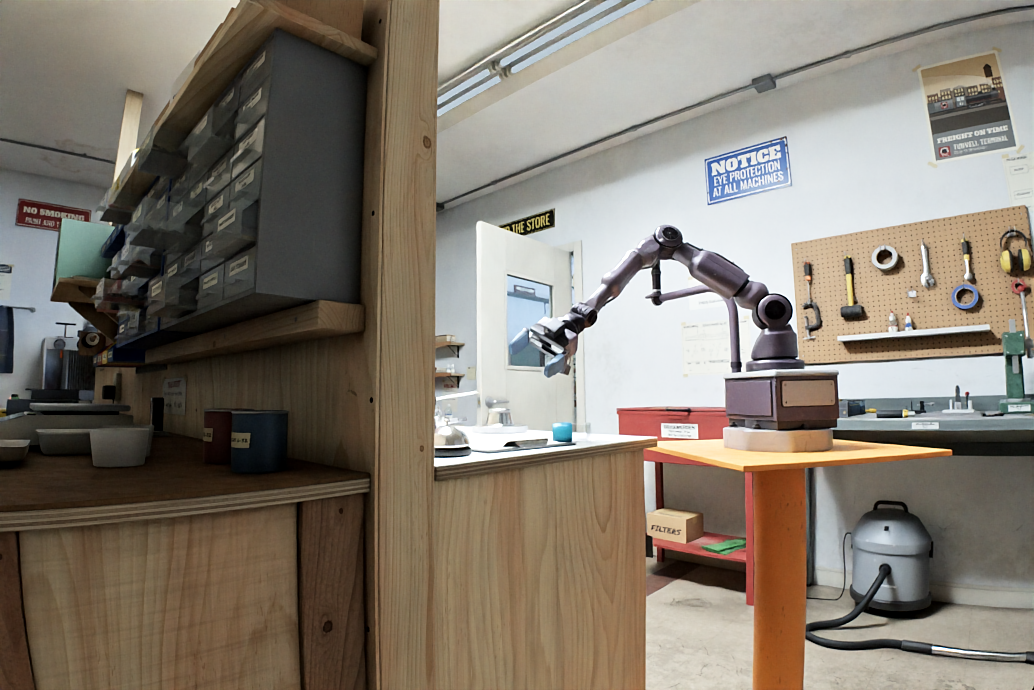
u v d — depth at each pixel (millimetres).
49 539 458
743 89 2931
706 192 3226
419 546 741
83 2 2043
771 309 1198
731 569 2948
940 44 2353
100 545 491
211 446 780
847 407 2126
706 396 3146
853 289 2613
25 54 2314
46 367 3640
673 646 2043
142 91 2824
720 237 3149
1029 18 2004
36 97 2729
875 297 2539
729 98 3068
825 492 2656
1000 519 2105
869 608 2211
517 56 2546
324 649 645
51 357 3669
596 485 1077
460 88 2827
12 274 3631
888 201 2530
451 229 4910
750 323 2995
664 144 3445
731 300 1450
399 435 731
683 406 3151
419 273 777
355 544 692
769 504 1155
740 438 1163
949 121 2335
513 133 3529
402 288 753
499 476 881
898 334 2378
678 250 1280
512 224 4358
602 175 3773
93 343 2275
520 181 4334
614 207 3686
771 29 2420
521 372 3362
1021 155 2112
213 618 562
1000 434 2141
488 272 3191
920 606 2067
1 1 1859
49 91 2693
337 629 661
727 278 1237
